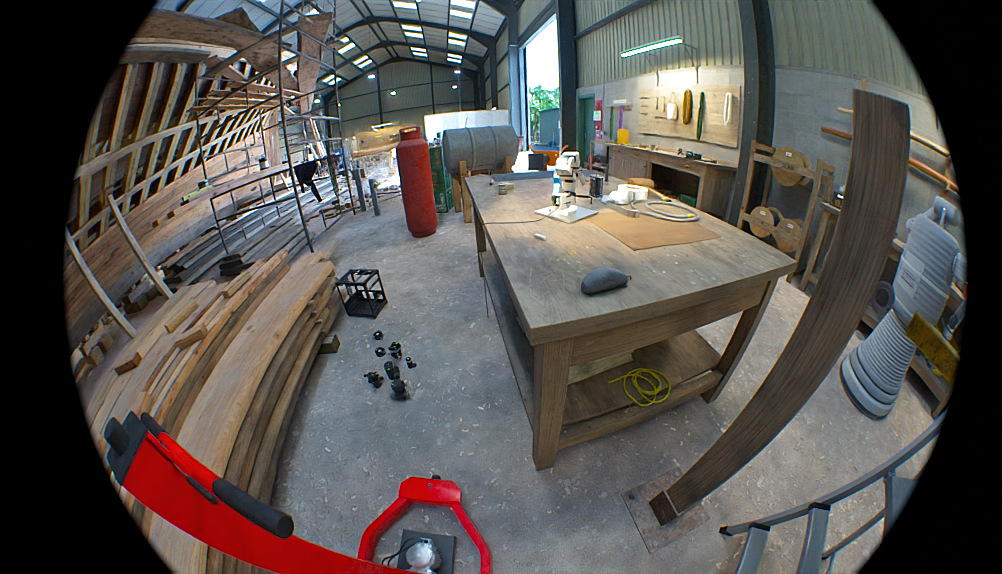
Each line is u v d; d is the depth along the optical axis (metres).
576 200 1.270
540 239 0.850
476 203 1.273
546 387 0.658
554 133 17.202
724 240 0.841
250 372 0.798
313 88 4.484
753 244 0.814
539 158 2.611
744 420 0.416
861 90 0.104
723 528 0.556
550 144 16.723
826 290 0.250
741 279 0.609
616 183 1.669
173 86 1.037
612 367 1.100
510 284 0.639
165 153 1.629
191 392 0.741
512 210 1.143
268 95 2.499
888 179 0.112
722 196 3.084
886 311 0.151
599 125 6.130
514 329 1.368
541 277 0.653
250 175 2.701
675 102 3.609
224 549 0.072
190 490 0.076
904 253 0.477
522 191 1.459
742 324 0.898
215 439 0.489
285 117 2.100
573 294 0.586
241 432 0.615
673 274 0.642
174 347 0.826
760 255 0.732
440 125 14.284
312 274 1.558
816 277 1.642
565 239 0.851
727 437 0.458
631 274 0.650
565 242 0.830
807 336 0.287
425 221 3.066
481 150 3.207
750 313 0.854
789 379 0.318
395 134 18.142
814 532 0.207
